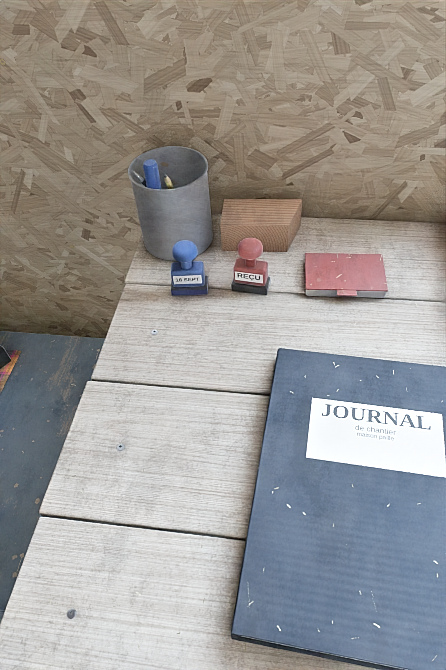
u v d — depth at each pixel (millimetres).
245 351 641
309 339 648
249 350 642
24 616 463
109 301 1018
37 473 744
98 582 478
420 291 691
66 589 476
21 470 749
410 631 422
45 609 466
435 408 552
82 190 832
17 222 900
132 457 557
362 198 774
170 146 729
